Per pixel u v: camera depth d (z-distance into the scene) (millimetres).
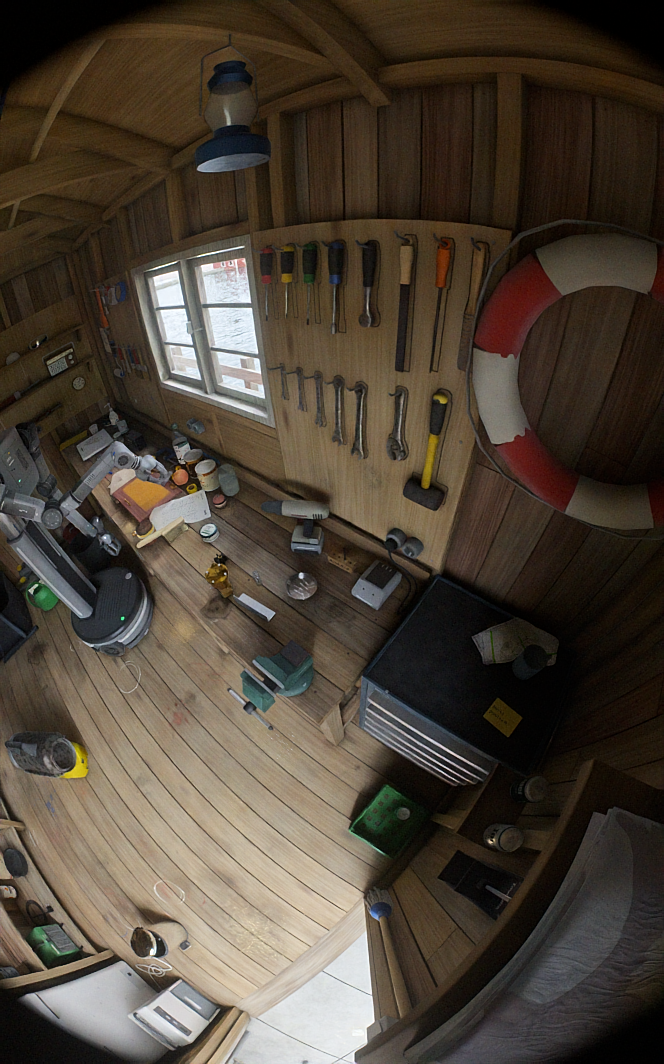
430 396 738
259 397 1246
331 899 1011
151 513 1415
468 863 550
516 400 569
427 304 590
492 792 648
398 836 1231
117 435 1851
